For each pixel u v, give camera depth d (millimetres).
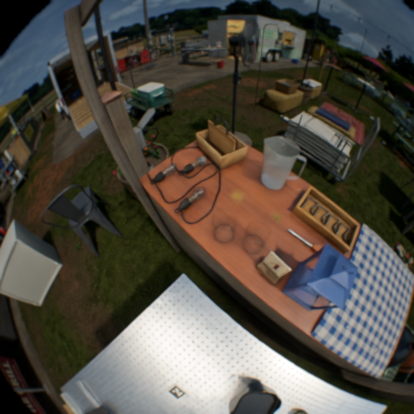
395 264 531
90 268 1348
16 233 704
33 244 945
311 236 624
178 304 590
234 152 734
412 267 1343
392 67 14246
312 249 590
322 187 1922
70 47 141
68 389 246
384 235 1574
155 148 1448
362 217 1724
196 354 495
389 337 367
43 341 766
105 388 341
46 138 2976
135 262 1430
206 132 832
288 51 6138
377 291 486
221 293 1335
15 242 661
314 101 3361
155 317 557
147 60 6312
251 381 439
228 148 761
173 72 4485
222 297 1319
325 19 28753
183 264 1447
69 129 2932
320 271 362
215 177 756
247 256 585
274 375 448
